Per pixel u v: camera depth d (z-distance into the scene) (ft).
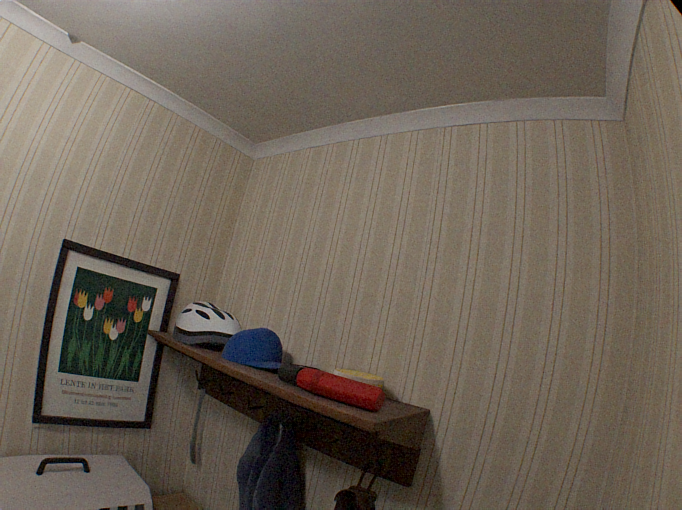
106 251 3.280
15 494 1.888
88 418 3.063
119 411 3.376
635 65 1.529
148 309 3.686
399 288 3.008
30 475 2.139
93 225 3.137
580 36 1.685
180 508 3.403
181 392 4.084
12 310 2.469
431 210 3.013
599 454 1.752
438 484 2.356
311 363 3.336
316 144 4.061
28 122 2.409
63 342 2.885
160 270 3.748
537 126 2.587
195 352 2.994
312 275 3.606
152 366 3.735
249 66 2.966
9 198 2.378
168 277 3.835
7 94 2.223
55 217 2.787
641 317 1.695
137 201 3.519
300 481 2.937
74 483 2.290
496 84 2.517
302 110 3.612
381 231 3.260
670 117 1.092
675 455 0.866
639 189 1.829
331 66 2.815
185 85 3.372
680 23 0.913
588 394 1.930
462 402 2.451
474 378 2.451
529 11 1.666
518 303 2.402
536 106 2.541
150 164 3.591
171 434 3.950
